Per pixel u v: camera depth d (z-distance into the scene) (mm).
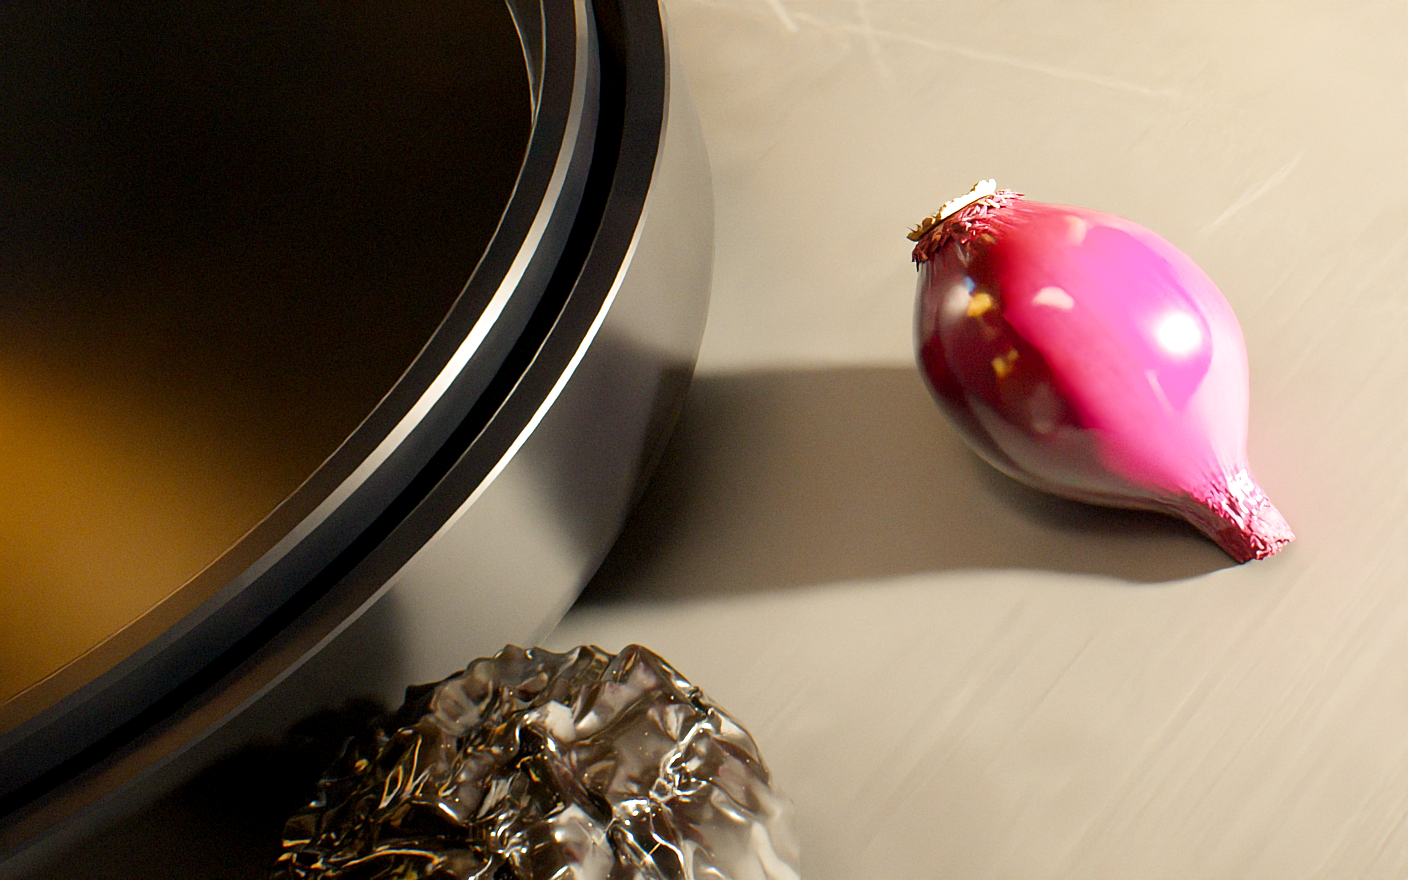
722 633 189
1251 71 222
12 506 179
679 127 195
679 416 203
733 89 227
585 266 181
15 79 209
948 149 219
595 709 159
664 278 189
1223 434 186
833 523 195
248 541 164
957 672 185
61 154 202
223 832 166
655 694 163
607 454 183
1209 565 188
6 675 170
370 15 209
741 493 197
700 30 233
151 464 180
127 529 177
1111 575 189
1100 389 181
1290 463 194
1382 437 194
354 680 167
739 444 201
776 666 187
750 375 205
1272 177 213
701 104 226
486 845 147
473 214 193
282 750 165
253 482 178
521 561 176
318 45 208
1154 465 184
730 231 216
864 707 184
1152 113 220
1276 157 215
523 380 175
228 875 169
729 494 197
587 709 159
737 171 220
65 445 182
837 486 197
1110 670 183
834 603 190
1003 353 182
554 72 190
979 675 184
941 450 198
